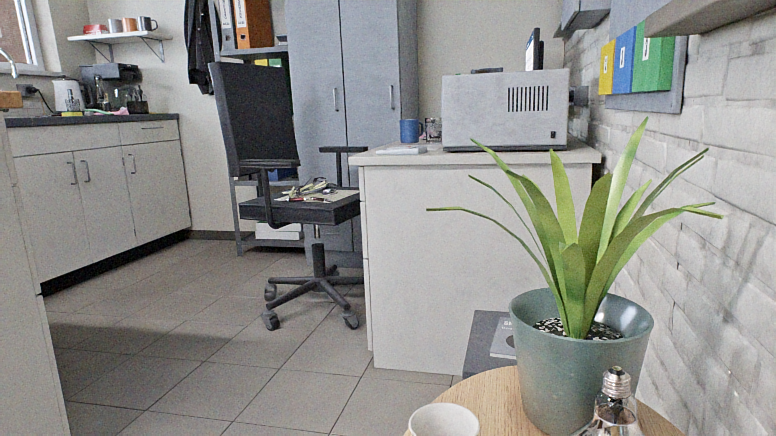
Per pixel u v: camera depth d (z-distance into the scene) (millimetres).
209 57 3106
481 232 1529
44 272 2472
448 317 1620
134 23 3168
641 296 994
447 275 1588
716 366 625
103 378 1738
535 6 2726
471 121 1507
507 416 629
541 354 555
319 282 2205
